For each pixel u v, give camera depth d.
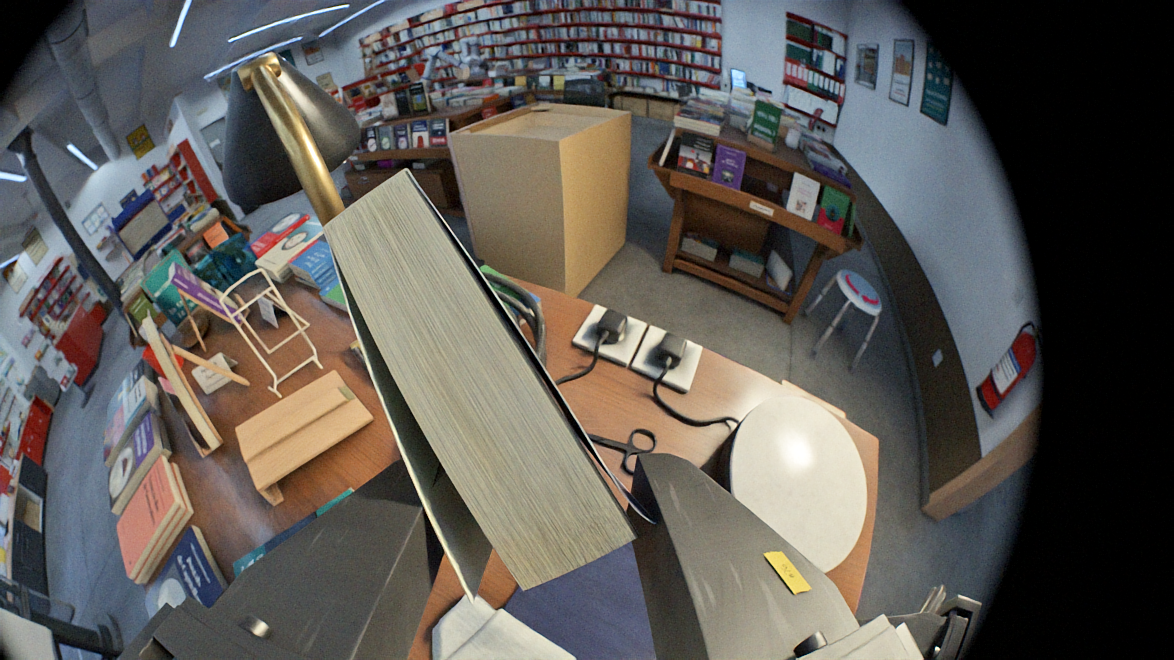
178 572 0.315
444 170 2.195
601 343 0.428
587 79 2.552
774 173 0.964
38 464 1.700
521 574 0.074
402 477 0.090
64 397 3.022
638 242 2.004
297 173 0.102
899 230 1.116
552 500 0.073
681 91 2.851
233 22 2.331
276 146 0.143
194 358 0.431
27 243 1.918
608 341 0.453
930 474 0.585
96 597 0.938
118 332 3.462
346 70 6.722
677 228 1.534
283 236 0.853
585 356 0.455
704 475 0.077
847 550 0.183
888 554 0.581
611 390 0.416
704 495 0.069
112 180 3.409
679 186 1.228
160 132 3.861
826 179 0.770
